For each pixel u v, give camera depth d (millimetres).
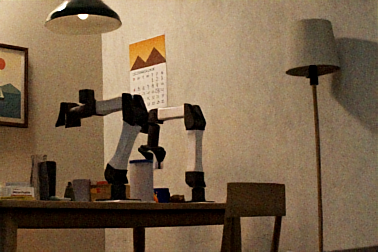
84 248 4424
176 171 4103
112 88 4610
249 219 3648
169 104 4199
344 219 3187
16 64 4307
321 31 3162
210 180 3893
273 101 3602
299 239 3382
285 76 3553
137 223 2996
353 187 3168
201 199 3417
